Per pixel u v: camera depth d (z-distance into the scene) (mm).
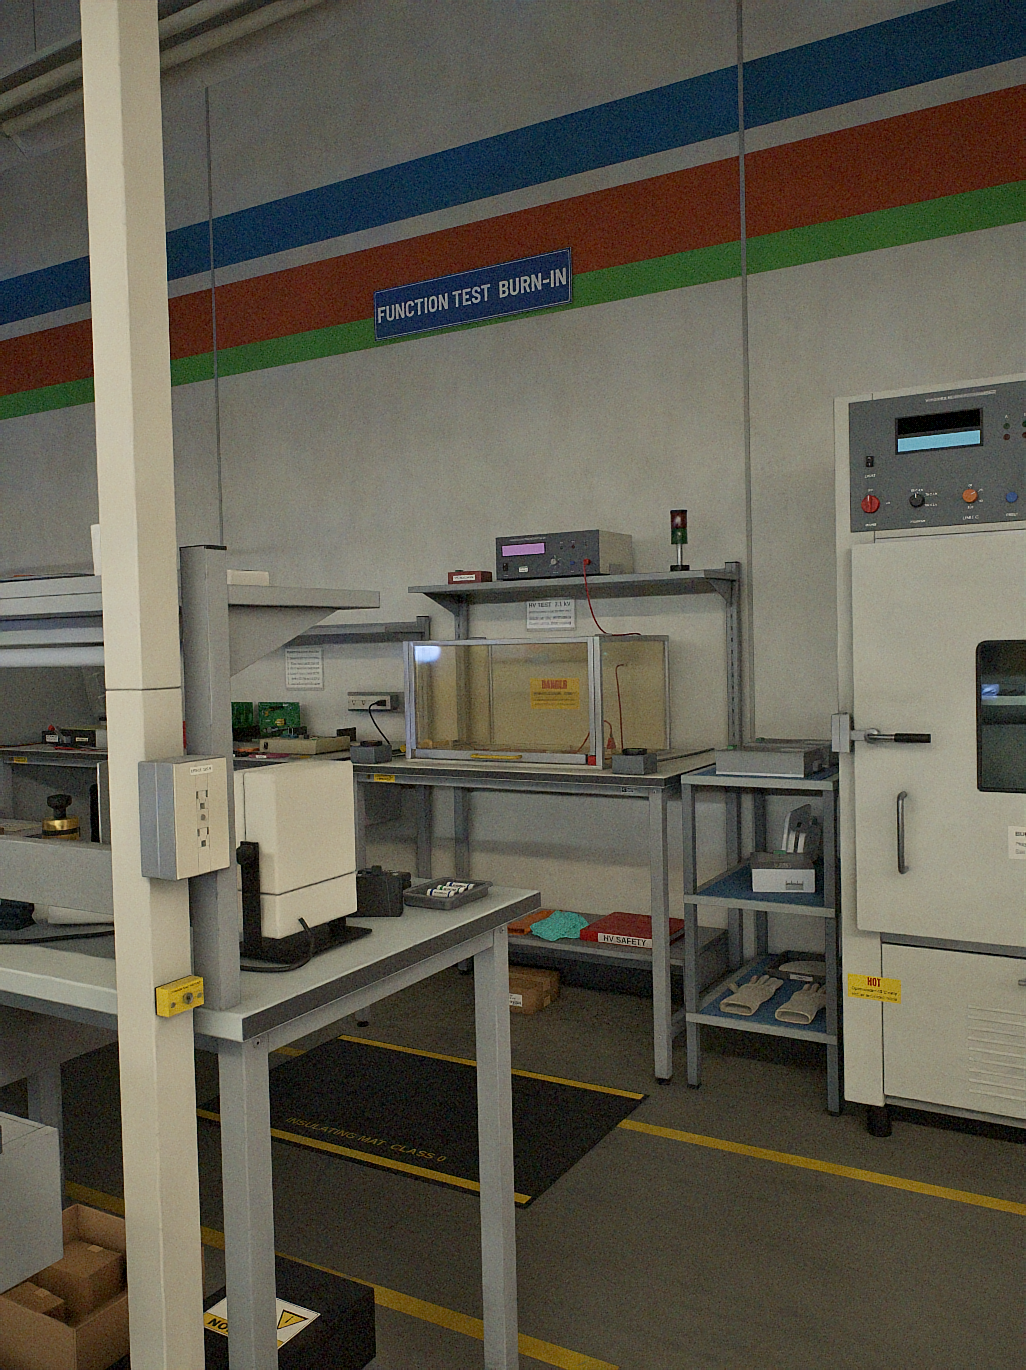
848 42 3527
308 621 1344
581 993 4051
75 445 5445
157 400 1143
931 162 3417
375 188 4475
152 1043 1135
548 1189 2610
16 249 5609
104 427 1135
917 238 3447
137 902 1138
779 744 3286
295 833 1391
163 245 1151
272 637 1290
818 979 3392
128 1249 1166
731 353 3761
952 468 2634
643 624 3964
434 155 4327
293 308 4715
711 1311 2122
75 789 5080
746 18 3690
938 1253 2300
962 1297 2146
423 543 4428
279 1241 2411
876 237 3508
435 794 4448
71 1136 2961
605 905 4085
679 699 3906
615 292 3965
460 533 4338
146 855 1115
